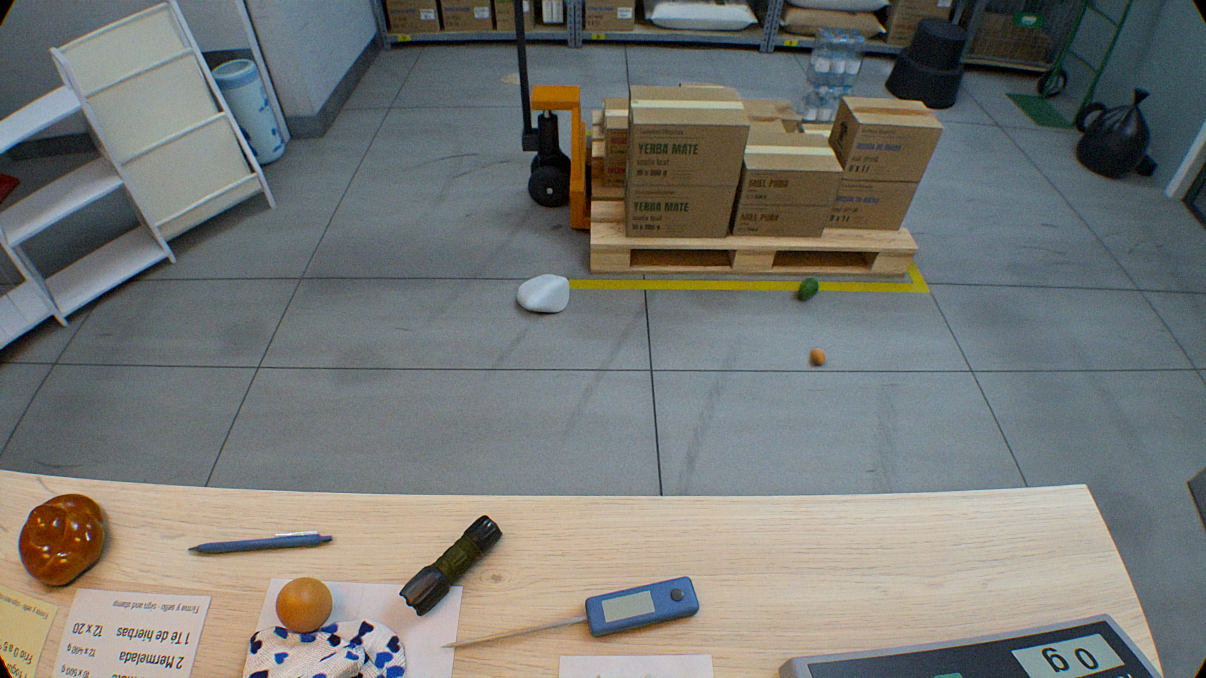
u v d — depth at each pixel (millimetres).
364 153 2708
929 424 1728
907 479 1603
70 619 458
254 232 2303
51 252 2228
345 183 2538
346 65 3051
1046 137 3020
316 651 449
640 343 1930
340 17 2932
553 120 2203
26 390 1738
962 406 1774
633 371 1849
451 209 2413
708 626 486
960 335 1980
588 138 2818
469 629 481
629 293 2091
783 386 1819
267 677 428
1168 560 1408
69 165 2707
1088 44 3179
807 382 1831
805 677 411
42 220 1732
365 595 495
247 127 2460
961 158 2801
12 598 460
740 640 478
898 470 1622
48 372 1793
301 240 2268
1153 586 1362
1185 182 2605
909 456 1653
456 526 542
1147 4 2637
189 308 2008
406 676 453
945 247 2309
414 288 2090
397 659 455
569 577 512
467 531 512
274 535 529
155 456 1599
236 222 2349
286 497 556
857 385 1826
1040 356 1920
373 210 2403
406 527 540
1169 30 2513
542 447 1658
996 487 1583
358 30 3182
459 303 2042
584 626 485
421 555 523
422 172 2599
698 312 2032
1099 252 2332
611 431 1697
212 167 2192
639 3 3812
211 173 2201
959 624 483
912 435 1702
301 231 2307
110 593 479
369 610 487
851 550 531
